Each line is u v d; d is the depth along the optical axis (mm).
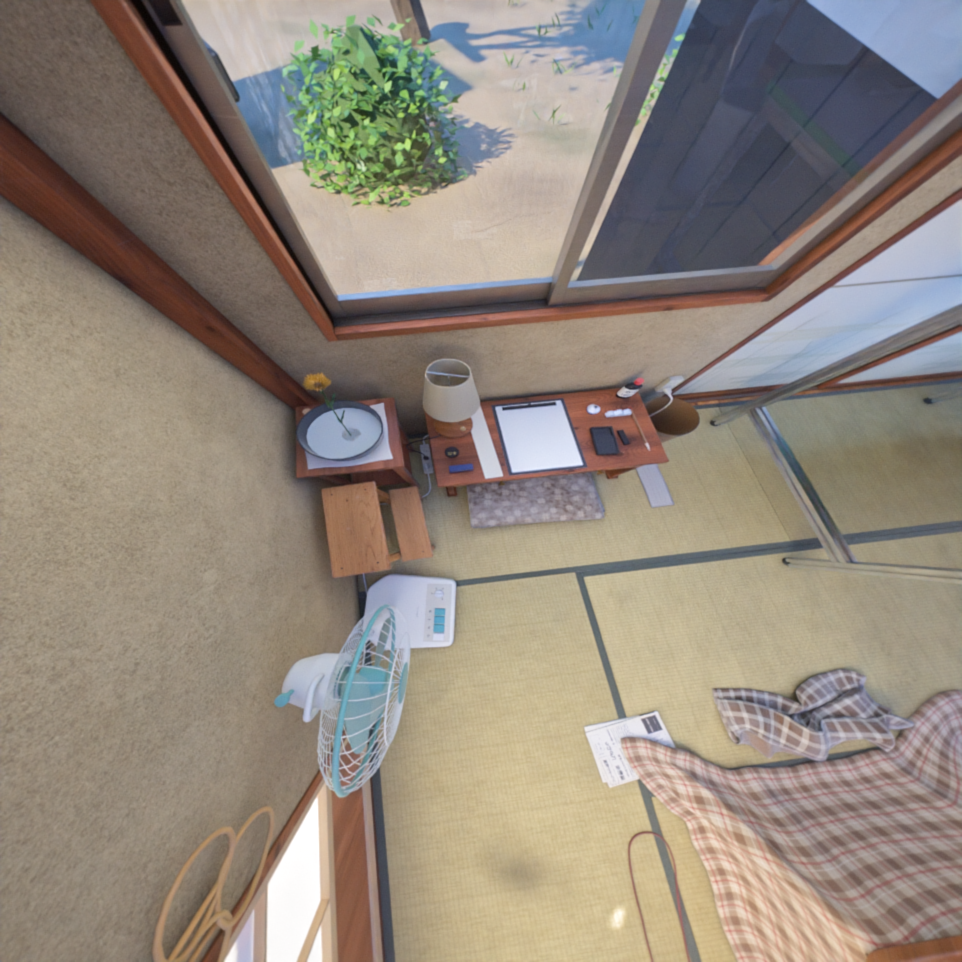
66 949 293
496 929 890
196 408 574
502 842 953
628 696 1080
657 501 1305
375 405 915
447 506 1311
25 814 284
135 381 467
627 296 717
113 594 386
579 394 1120
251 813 525
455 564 1231
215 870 446
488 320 711
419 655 1125
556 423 1078
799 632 1145
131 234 441
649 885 920
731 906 894
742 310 787
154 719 405
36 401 347
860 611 1168
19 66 292
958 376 1522
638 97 376
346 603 1069
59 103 317
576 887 919
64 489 357
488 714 1064
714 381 1331
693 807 934
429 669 1110
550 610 1174
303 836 679
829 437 1413
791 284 705
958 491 1325
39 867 286
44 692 311
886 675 1098
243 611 594
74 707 330
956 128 449
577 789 995
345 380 904
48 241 389
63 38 279
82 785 325
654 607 1176
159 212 424
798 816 896
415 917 899
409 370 889
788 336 1029
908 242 687
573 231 546
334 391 959
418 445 1408
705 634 1144
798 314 911
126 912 341
